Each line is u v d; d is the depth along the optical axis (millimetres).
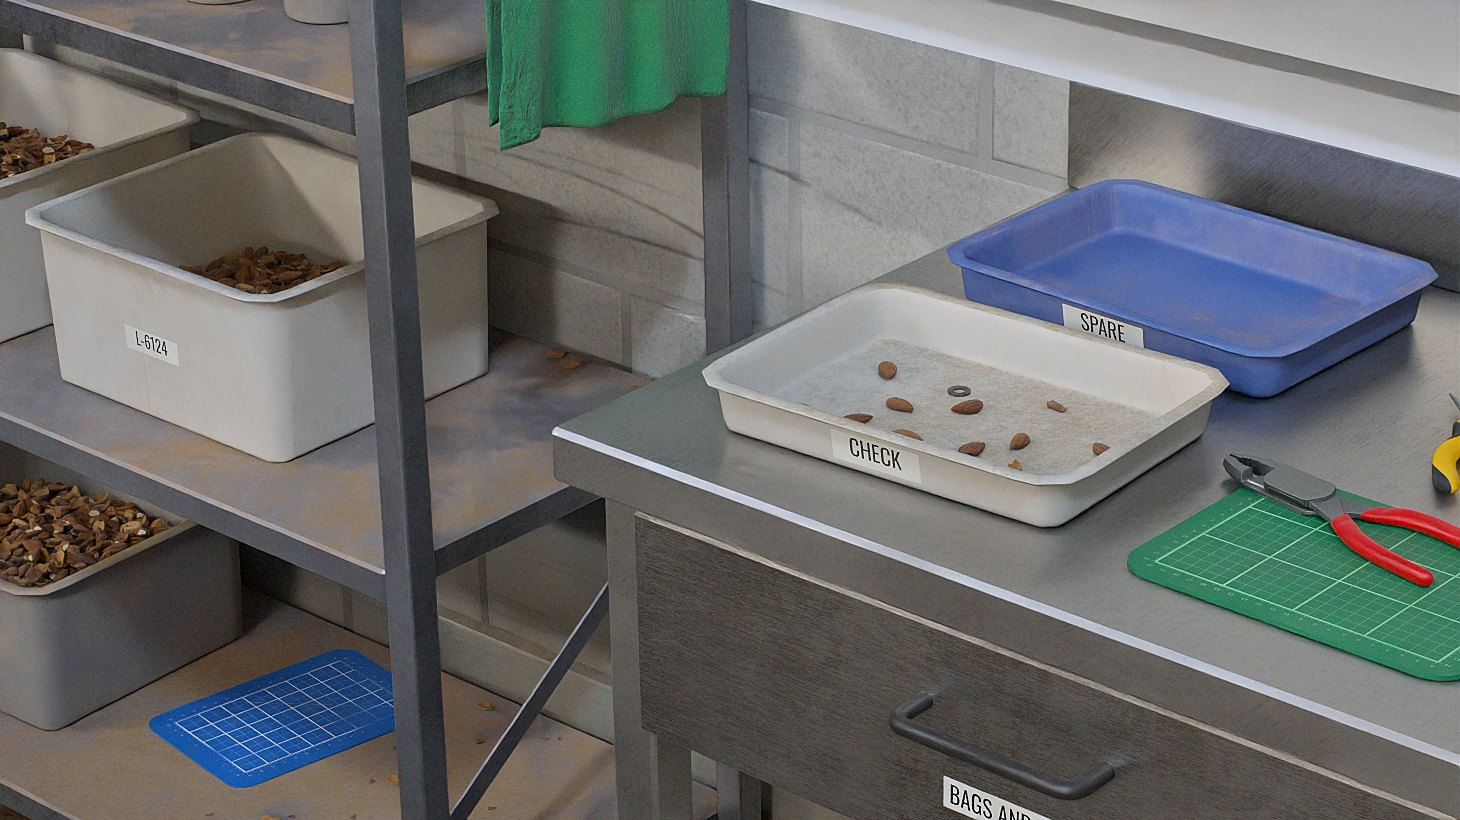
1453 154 182
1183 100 191
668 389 2421
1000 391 2402
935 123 2887
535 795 3301
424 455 2798
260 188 3338
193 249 3298
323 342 3021
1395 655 2047
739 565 2297
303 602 3688
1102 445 2304
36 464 3731
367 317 3053
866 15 205
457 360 3159
